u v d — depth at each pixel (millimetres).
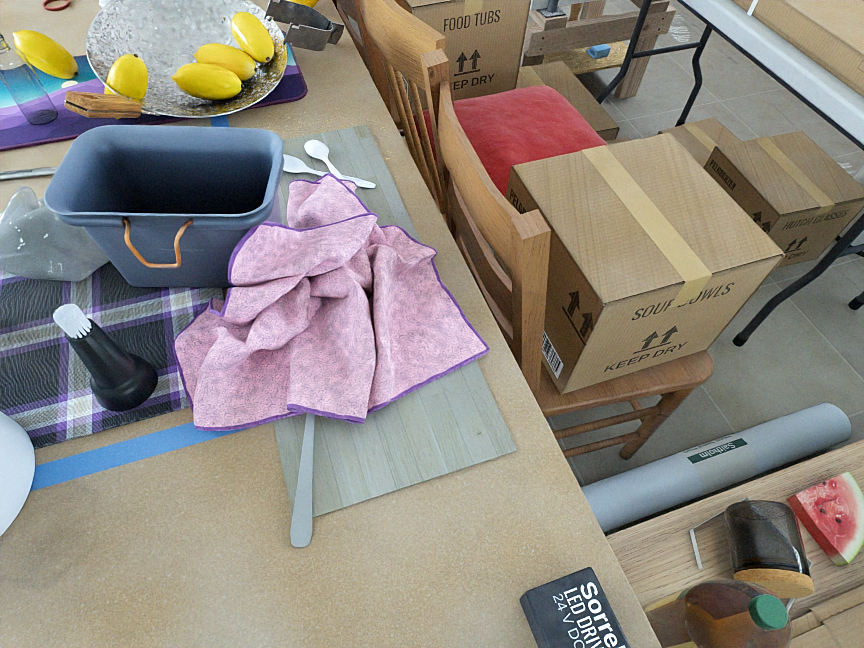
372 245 645
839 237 1899
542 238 596
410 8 1304
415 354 585
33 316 605
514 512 498
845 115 1105
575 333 905
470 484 512
